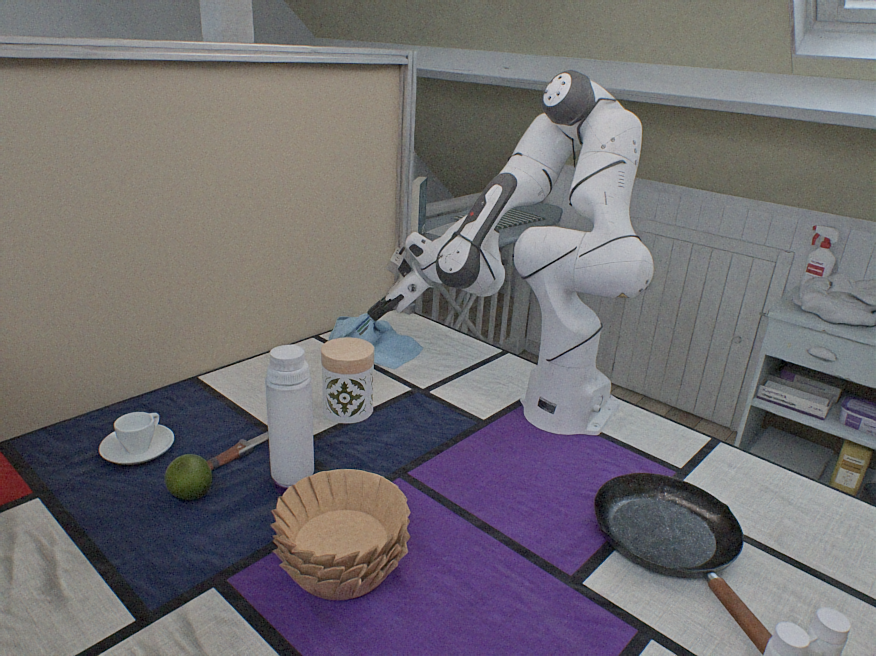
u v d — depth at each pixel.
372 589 0.900
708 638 0.862
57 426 1.215
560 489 1.131
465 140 3.438
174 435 1.211
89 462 1.124
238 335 1.469
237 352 1.481
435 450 1.216
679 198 2.854
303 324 1.601
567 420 1.284
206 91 1.238
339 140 1.506
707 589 0.941
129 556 0.934
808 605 0.924
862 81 1.825
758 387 2.502
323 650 0.812
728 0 1.789
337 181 1.539
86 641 0.804
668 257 2.946
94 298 1.205
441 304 4.178
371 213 1.652
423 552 0.975
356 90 1.497
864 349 2.170
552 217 2.722
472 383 1.459
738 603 0.878
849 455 2.376
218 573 0.915
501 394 1.421
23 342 1.139
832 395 2.442
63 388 1.215
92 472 1.100
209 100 1.248
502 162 3.474
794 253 2.611
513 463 1.193
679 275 2.937
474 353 1.598
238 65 1.269
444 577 0.932
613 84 2.222
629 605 0.905
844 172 2.230
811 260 2.469
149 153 1.196
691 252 2.873
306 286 1.570
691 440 1.298
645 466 1.208
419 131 3.615
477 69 2.557
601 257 1.151
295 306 1.564
